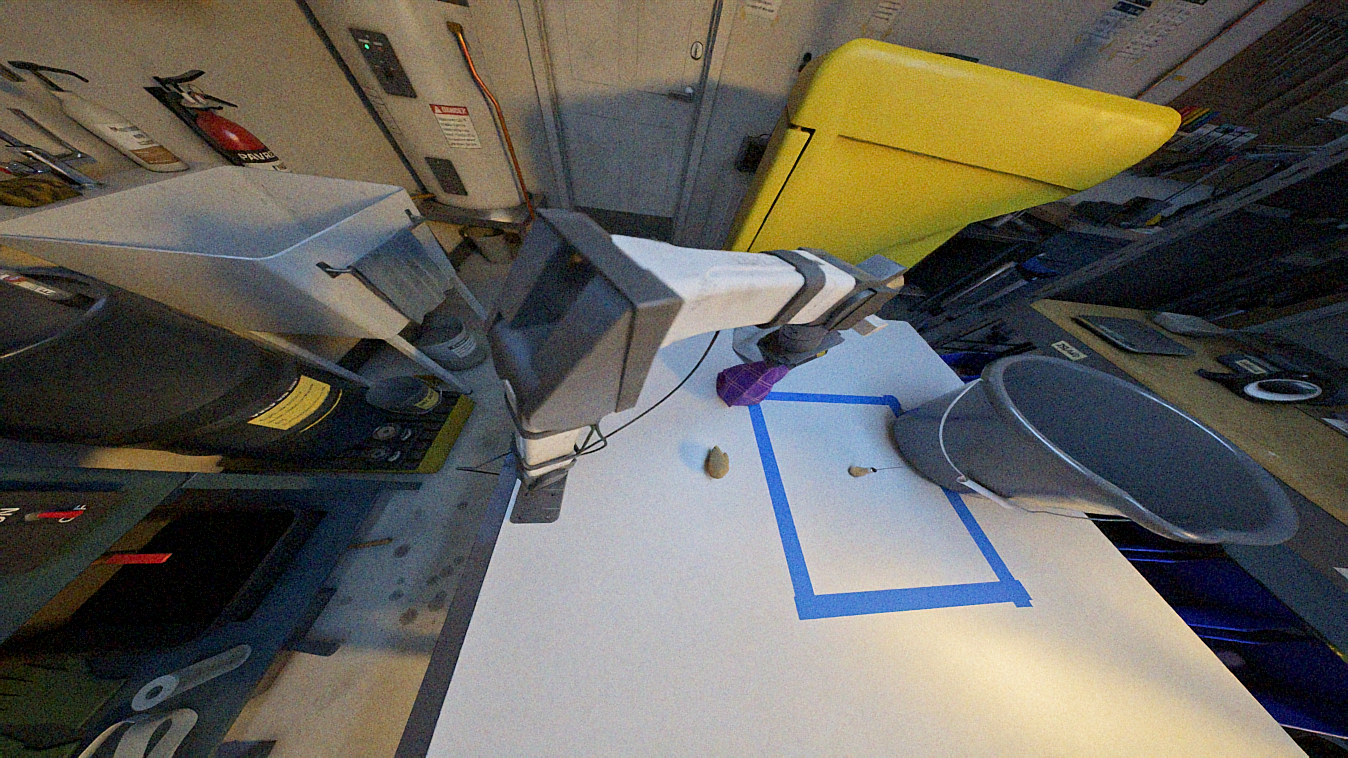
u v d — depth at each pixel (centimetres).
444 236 172.0
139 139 62.5
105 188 59.7
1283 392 58.2
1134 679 36.5
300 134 97.7
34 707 52.2
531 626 32.5
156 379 50.7
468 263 191.1
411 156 125.6
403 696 68.6
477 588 34.2
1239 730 34.6
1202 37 117.3
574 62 128.1
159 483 43.0
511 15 113.3
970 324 88.2
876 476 51.0
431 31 93.1
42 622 56.9
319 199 82.0
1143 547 62.7
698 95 138.6
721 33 116.5
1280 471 44.8
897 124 52.5
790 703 31.1
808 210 70.8
